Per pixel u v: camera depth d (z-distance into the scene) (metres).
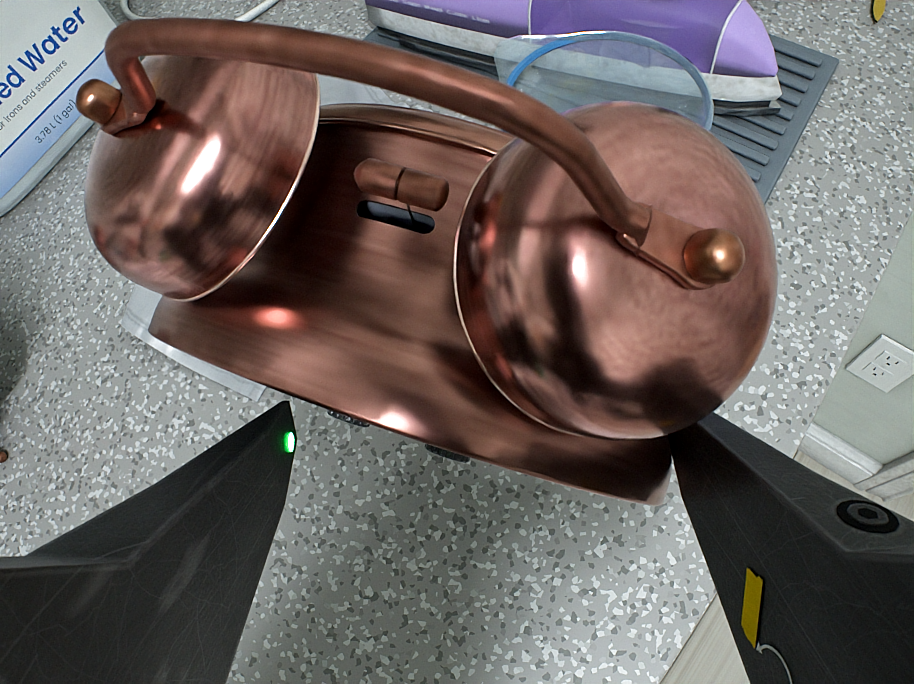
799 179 0.277
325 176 0.102
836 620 0.071
